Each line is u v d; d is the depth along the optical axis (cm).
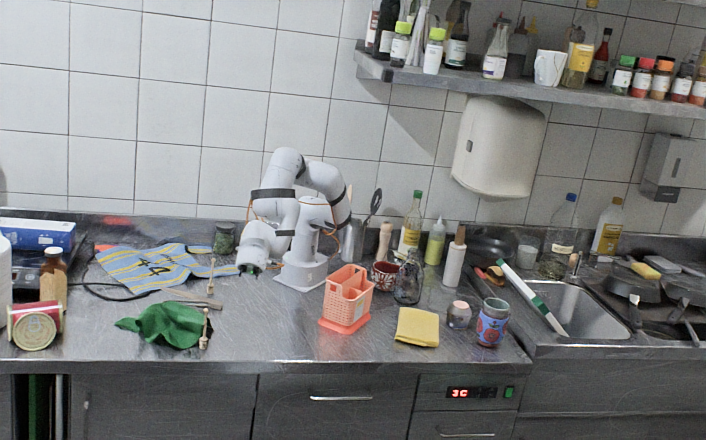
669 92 239.2
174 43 206.6
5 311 167.1
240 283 208.0
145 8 201.4
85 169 214.1
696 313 226.8
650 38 240.5
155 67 207.9
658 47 242.4
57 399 168.1
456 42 202.4
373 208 235.2
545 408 200.0
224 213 229.1
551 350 191.5
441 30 183.5
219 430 175.9
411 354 183.6
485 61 197.0
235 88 215.4
